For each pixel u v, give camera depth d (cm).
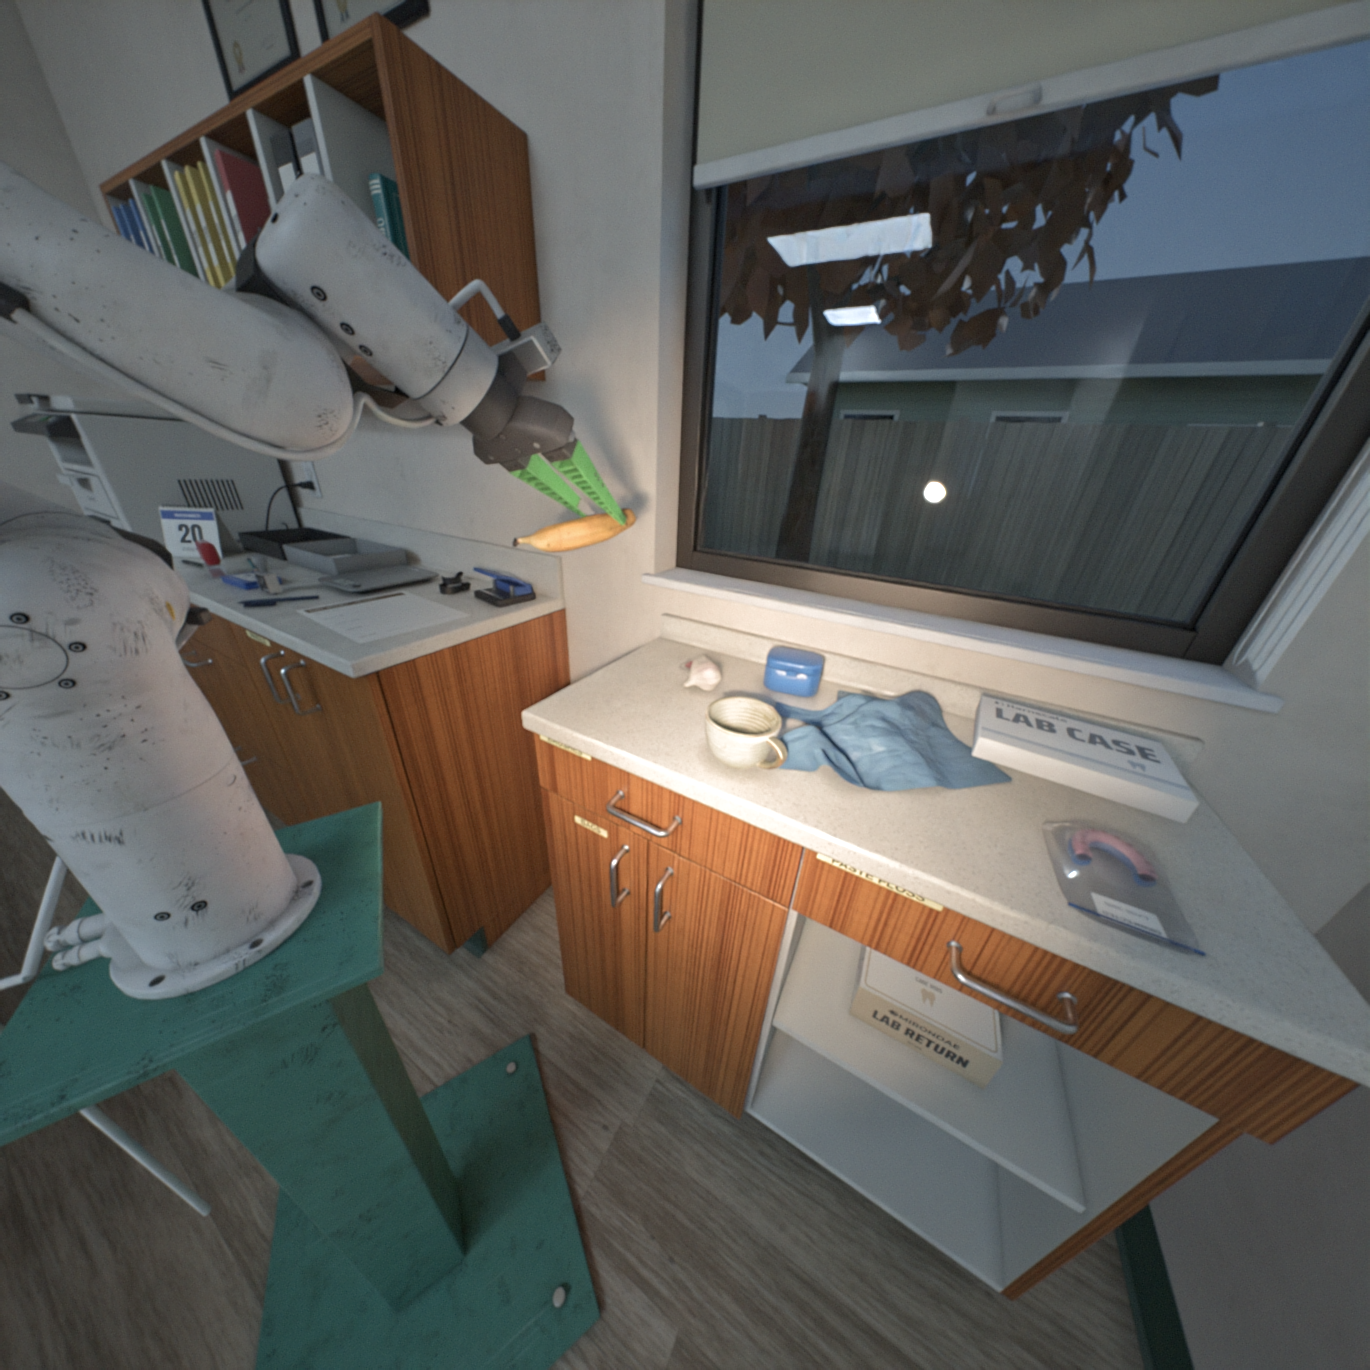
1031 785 58.0
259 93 69.7
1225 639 63.6
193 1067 36.2
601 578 103.7
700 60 68.5
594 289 80.1
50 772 25.3
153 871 29.8
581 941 88.8
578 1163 84.7
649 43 63.6
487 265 75.7
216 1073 37.5
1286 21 43.4
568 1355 66.6
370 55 60.4
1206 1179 68.9
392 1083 54.5
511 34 71.8
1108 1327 71.7
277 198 76.6
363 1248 57.7
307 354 26.5
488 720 99.9
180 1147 83.5
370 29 57.3
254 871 35.0
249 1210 77.2
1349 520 51.4
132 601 26.2
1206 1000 35.5
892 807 52.6
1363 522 49.6
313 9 86.9
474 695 94.7
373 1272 60.9
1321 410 53.8
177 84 112.3
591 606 108.4
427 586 112.6
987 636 70.9
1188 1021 38.6
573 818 74.1
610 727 64.5
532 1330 67.6
